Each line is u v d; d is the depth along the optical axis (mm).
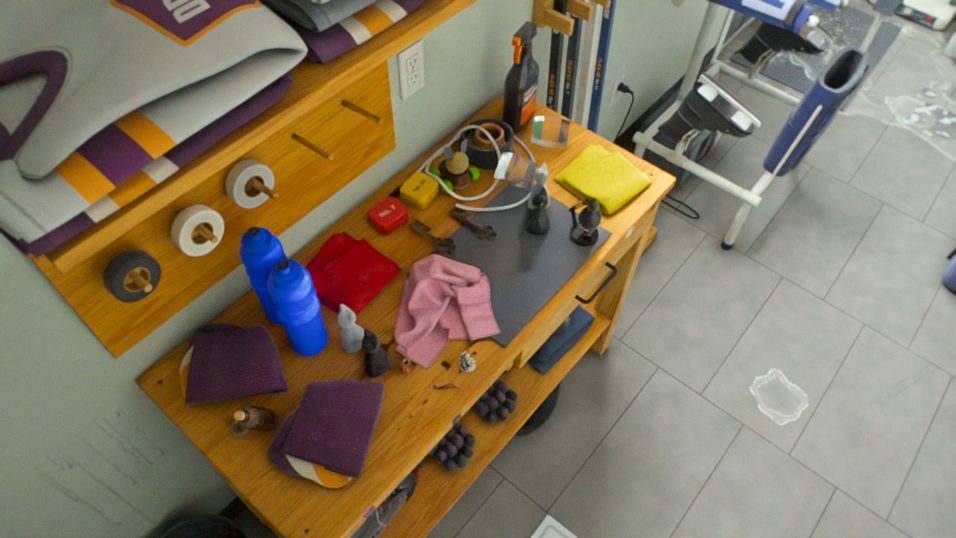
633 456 1985
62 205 563
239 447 1154
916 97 2998
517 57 1459
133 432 1312
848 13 3373
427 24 823
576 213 1478
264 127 704
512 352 1275
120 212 627
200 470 1583
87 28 641
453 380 1238
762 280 2375
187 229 1028
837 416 2070
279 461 1111
